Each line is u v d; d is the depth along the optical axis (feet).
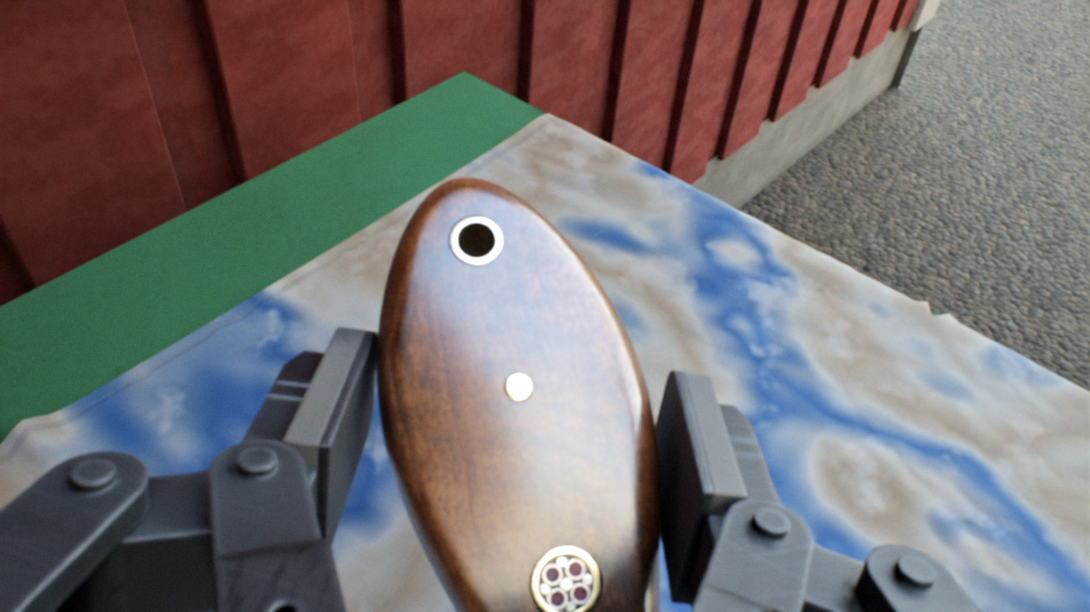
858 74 6.984
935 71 8.140
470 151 2.143
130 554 0.345
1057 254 6.276
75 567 0.312
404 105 2.272
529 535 0.448
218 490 0.351
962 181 6.862
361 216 1.935
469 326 0.471
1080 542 1.451
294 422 0.405
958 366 1.723
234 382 1.571
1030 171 7.032
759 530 0.376
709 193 5.778
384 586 1.310
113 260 1.780
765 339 1.742
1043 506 1.498
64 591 0.309
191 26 2.288
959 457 1.561
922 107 7.646
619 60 3.974
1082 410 1.658
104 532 0.325
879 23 6.596
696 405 0.472
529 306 0.478
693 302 1.805
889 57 7.420
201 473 0.383
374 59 2.853
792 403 1.626
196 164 2.524
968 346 1.760
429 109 2.266
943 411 1.637
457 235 0.488
